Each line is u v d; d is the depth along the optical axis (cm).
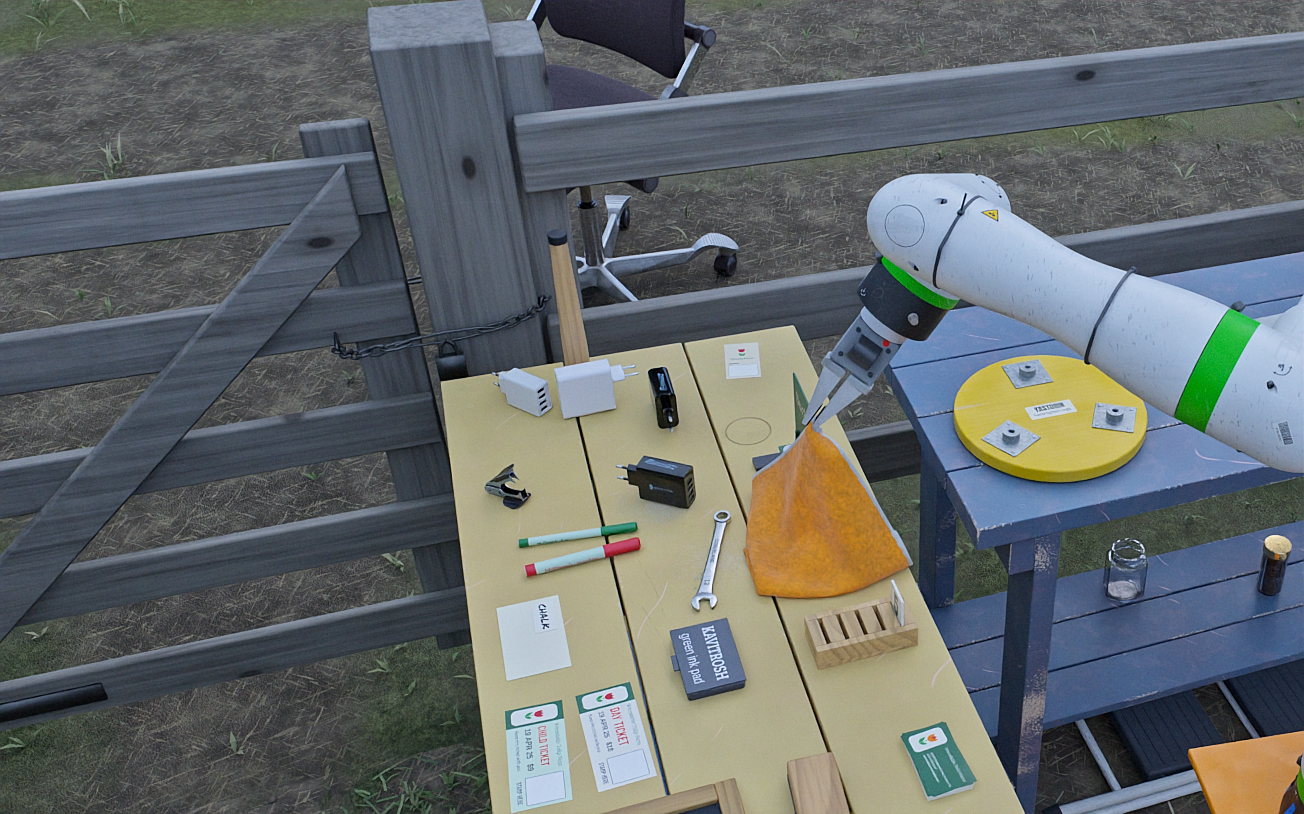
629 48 337.7
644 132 200.5
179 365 199.8
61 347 194.4
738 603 169.5
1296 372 135.0
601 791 146.6
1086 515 191.9
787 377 207.1
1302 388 134.3
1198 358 136.0
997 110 220.2
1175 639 249.9
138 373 200.5
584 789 146.7
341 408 216.7
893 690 160.0
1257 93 237.2
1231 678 264.7
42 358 194.3
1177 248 250.2
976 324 224.9
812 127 209.9
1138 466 198.3
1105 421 202.0
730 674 158.4
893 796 148.3
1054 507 190.2
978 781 150.5
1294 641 250.4
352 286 206.6
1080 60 221.6
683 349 223.7
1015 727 218.0
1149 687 239.7
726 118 204.0
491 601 167.4
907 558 174.4
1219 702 267.0
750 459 191.4
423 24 188.5
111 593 218.8
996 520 187.4
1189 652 246.8
